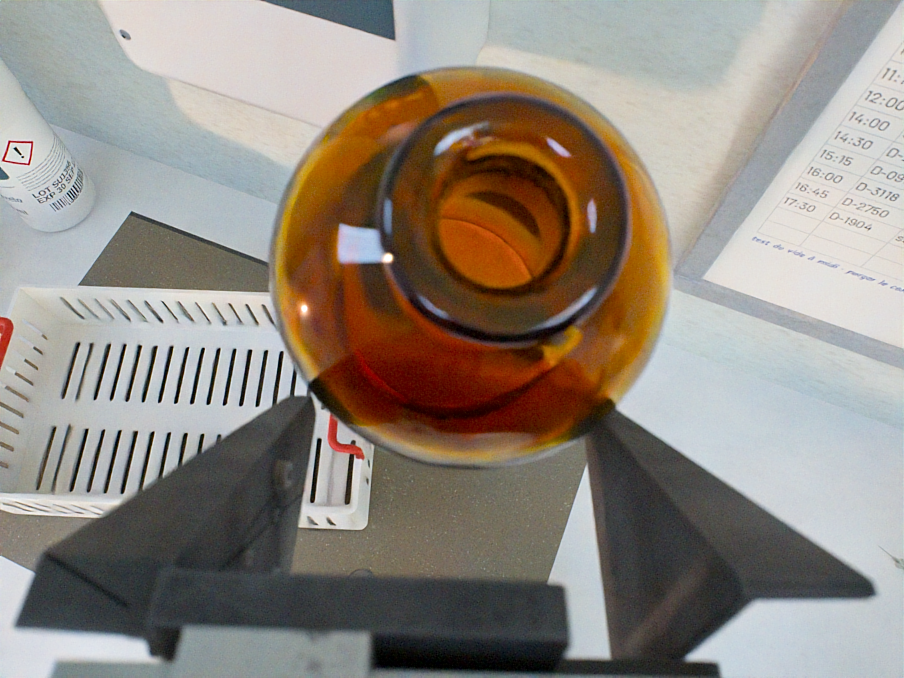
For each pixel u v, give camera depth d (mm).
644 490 132
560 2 320
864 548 490
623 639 142
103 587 87
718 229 397
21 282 578
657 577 122
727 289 448
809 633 466
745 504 116
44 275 581
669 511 117
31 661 456
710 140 356
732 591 91
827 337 445
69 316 535
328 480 499
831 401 533
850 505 503
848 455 519
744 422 530
